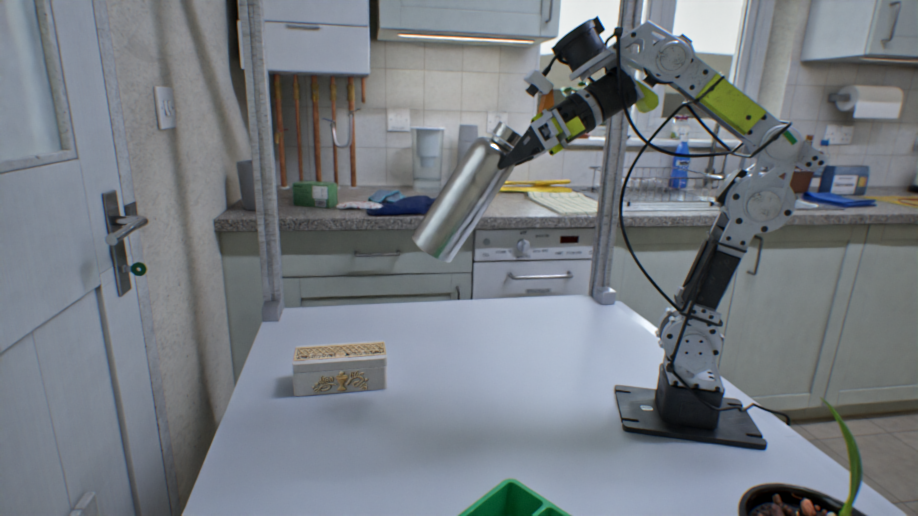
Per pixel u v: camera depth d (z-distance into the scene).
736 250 0.724
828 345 1.942
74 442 0.750
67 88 0.733
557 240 1.630
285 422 0.797
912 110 2.371
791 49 2.198
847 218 1.747
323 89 1.926
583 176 2.194
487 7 1.648
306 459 0.716
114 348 0.852
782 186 0.686
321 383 0.866
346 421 0.804
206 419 1.317
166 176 1.086
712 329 0.761
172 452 1.091
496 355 1.031
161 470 1.032
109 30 0.856
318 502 0.640
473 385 0.918
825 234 1.799
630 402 0.860
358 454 0.730
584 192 2.003
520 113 2.074
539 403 0.868
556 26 1.693
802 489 0.539
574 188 2.096
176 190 1.141
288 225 1.442
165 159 1.082
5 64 0.630
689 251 1.735
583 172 2.189
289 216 1.462
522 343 1.086
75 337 0.758
